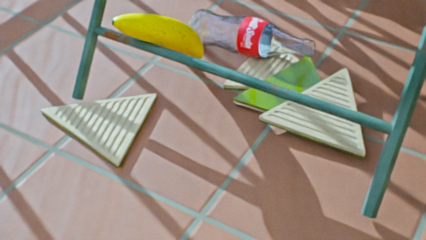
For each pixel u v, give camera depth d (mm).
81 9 929
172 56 681
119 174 660
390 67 802
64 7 934
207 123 722
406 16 899
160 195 635
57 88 778
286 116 704
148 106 735
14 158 681
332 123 694
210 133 708
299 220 607
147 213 617
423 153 677
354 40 852
